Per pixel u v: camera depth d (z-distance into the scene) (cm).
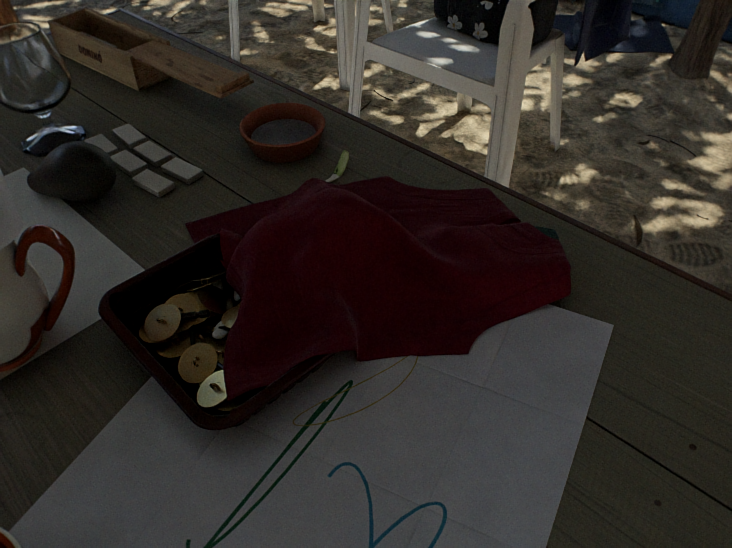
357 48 183.1
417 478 45.7
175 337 54.5
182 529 43.2
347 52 237.2
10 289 48.4
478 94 162.5
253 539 42.7
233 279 56.9
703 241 178.6
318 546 42.3
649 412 49.5
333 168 74.7
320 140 79.3
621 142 217.4
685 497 44.3
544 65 261.0
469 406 50.2
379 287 57.7
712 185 198.6
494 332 55.7
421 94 244.2
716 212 188.4
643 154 212.1
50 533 43.1
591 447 47.3
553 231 61.6
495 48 175.4
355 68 187.2
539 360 53.4
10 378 53.0
